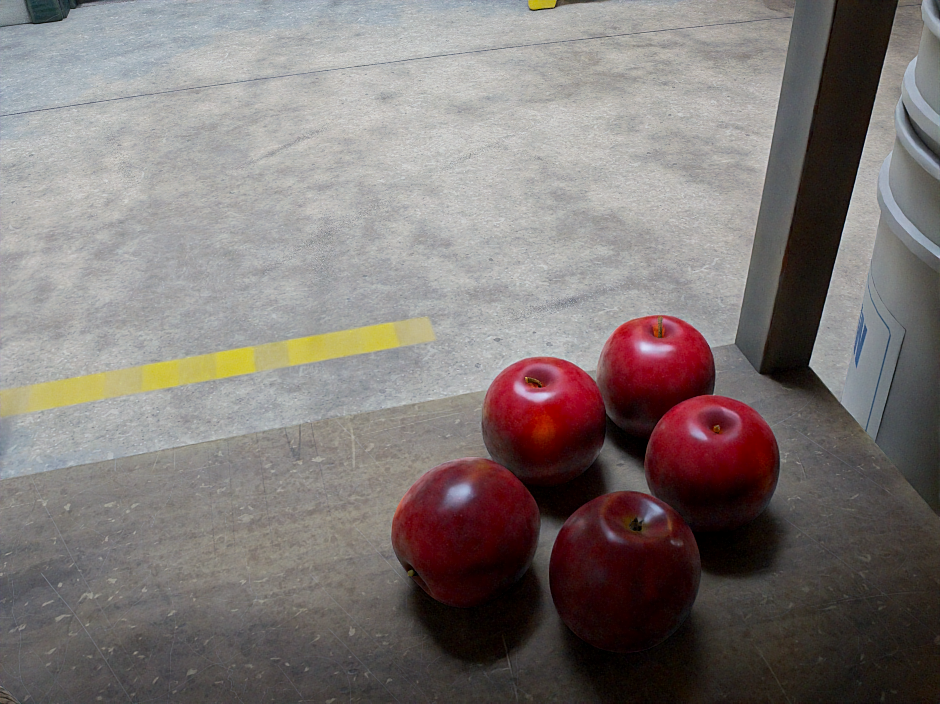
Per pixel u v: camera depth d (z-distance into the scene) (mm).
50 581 494
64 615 475
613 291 1083
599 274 1113
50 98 1664
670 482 474
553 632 457
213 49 1835
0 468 880
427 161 1379
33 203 1327
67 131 1535
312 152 1422
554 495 532
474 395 606
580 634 427
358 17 1959
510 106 1535
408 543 438
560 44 1772
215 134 1494
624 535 412
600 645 424
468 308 1066
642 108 1510
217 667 448
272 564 499
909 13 1873
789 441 559
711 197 1258
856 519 507
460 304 1073
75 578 495
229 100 1610
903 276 604
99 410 945
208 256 1184
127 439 908
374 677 441
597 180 1309
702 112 1489
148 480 554
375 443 573
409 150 1413
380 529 516
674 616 413
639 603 404
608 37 1796
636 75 1629
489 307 1066
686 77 1614
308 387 962
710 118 1469
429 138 1445
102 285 1139
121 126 1540
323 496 538
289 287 1117
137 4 2125
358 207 1272
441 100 1567
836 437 560
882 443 673
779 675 432
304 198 1300
